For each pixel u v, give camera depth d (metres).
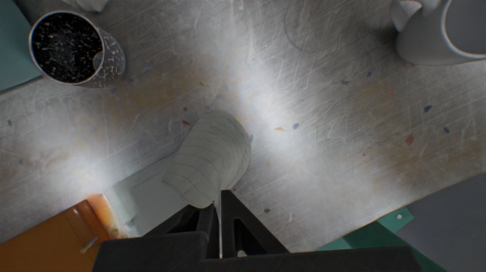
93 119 0.421
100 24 0.408
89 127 0.422
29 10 0.406
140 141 0.426
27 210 0.433
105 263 0.085
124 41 0.411
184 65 0.415
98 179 0.430
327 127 0.427
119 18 0.408
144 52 0.413
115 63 0.348
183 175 0.164
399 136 0.430
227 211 0.126
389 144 0.431
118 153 0.427
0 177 0.428
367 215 0.442
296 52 0.416
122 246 0.089
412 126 0.429
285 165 0.432
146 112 0.421
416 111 0.427
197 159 0.166
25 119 0.420
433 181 0.438
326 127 0.427
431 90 0.424
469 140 0.432
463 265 1.362
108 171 0.429
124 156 0.427
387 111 0.426
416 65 0.420
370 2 0.411
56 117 0.420
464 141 0.432
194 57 0.414
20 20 0.377
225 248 0.113
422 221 1.341
